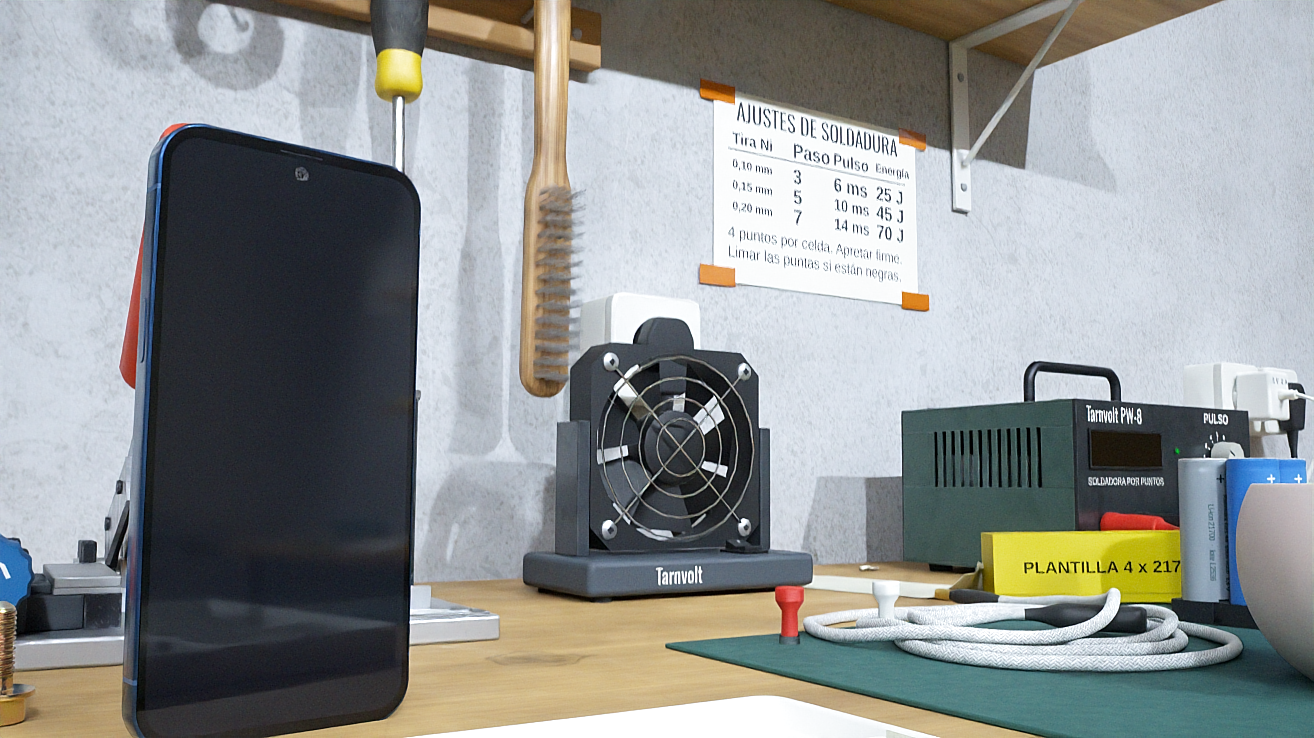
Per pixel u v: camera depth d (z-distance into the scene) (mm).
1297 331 1259
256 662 260
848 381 873
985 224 976
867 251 892
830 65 890
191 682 249
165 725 245
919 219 931
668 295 787
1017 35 949
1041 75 1037
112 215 594
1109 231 1075
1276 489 319
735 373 652
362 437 284
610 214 766
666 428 622
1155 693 312
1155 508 708
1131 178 1103
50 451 569
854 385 876
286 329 271
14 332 564
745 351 820
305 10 661
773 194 844
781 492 828
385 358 290
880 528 879
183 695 248
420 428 680
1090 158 1068
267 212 270
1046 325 1011
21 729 262
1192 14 1192
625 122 779
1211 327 1161
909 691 317
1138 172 1110
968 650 362
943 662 368
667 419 628
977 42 957
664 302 732
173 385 251
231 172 264
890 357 900
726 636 443
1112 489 684
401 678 287
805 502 840
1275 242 1248
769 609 538
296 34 657
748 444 660
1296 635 310
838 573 753
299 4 651
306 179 278
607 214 765
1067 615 430
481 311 708
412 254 298
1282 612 312
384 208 293
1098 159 1075
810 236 861
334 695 274
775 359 835
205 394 256
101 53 597
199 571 252
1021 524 700
